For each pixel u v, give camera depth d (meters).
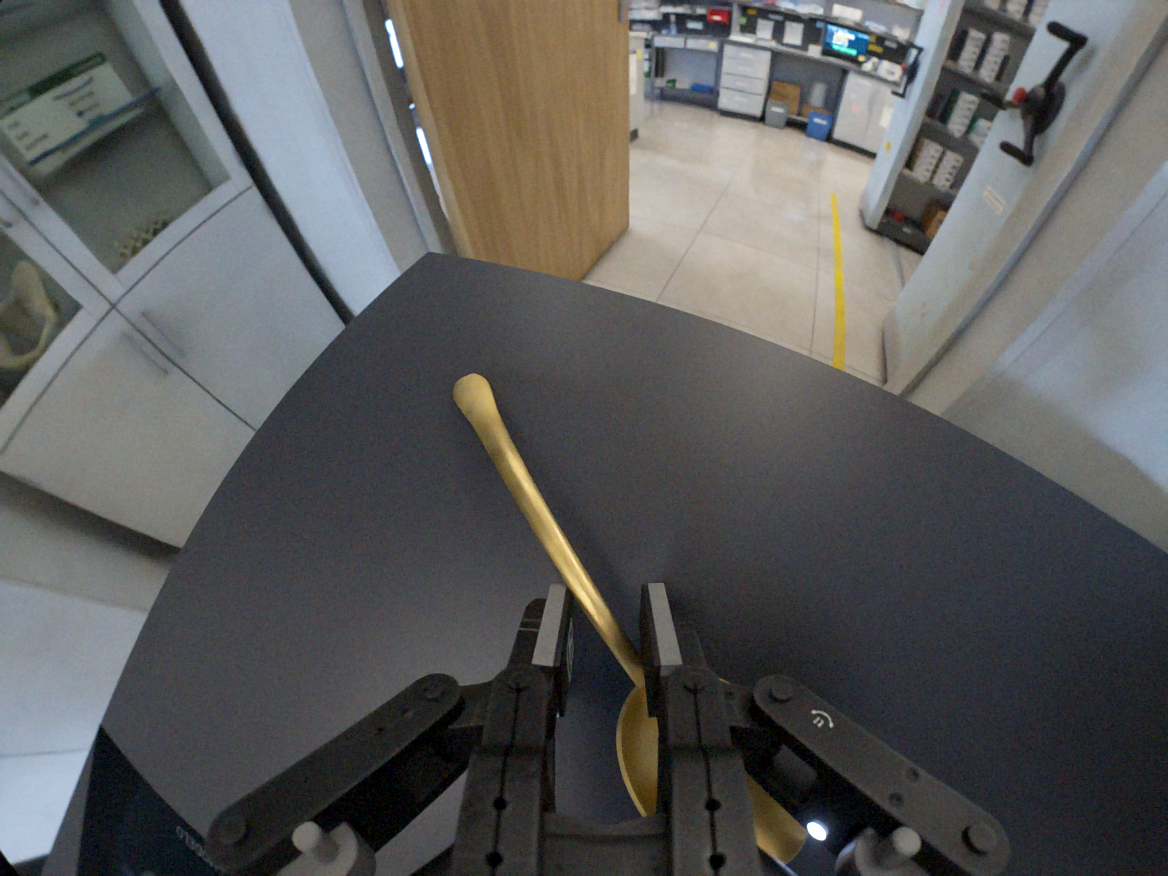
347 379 0.188
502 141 0.699
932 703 0.087
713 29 2.661
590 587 0.102
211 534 0.135
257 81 0.333
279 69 0.309
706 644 0.114
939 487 0.136
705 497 0.144
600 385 0.175
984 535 0.119
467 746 0.058
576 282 0.219
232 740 0.081
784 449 0.153
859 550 0.126
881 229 1.637
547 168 0.897
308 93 0.338
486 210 0.773
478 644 0.116
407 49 0.386
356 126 0.425
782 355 0.182
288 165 0.521
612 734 0.099
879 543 0.126
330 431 0.169
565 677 0.082
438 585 0.128
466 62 0.488
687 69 3.233
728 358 0.181
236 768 0.074
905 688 0.093
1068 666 0.073
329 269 0.844
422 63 0.417
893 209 1.561
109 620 0.302
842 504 0.137
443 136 0.555
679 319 0.197
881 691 0.095
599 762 0.093
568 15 0.608
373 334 0.207
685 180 1.971
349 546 0.136
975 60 0.654
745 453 0.153
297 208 0.649
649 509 0.142
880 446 0.150
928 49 0.779
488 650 0.115
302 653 0.109
